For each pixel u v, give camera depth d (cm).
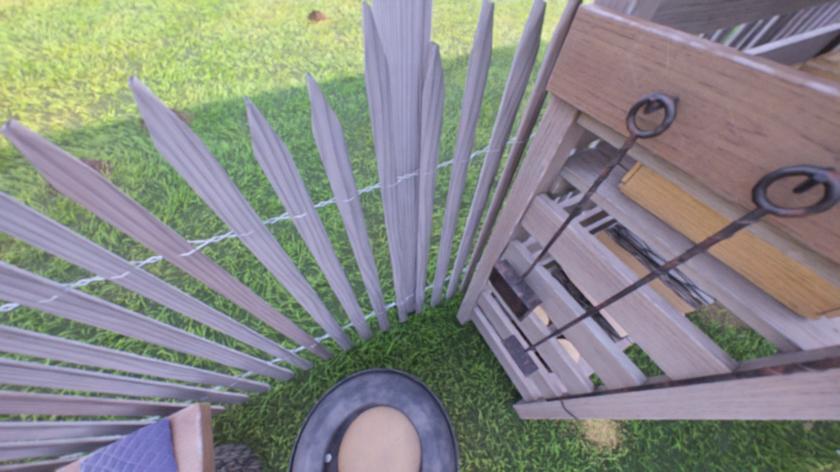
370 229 146.1
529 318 67.0
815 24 86.1
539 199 48.5
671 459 90.4
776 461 90.8
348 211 47.4
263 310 58.1
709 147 23.8
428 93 37.2
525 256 59.1
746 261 32.4
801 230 21.0
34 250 133.0
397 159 49.0
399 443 62.5
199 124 197.2
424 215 60.0
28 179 159.6
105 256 32.9
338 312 118.0
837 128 17.9
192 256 39.0
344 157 38.5
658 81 25.2
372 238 142.5
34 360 103.7
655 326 38.0
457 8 398.4
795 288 29.8
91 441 66.8
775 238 24.4
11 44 281.2
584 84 31.1
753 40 75.5
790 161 20.2
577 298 96.7
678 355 36.7
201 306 47.8
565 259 48.5
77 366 102.9
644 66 25.7
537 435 93.0
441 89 37.7
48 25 316.4
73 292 35.5
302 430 56.5
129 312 42.6
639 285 31.9
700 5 33.7
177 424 57.6
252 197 158.2
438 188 166.6
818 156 19.0
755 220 21.1
